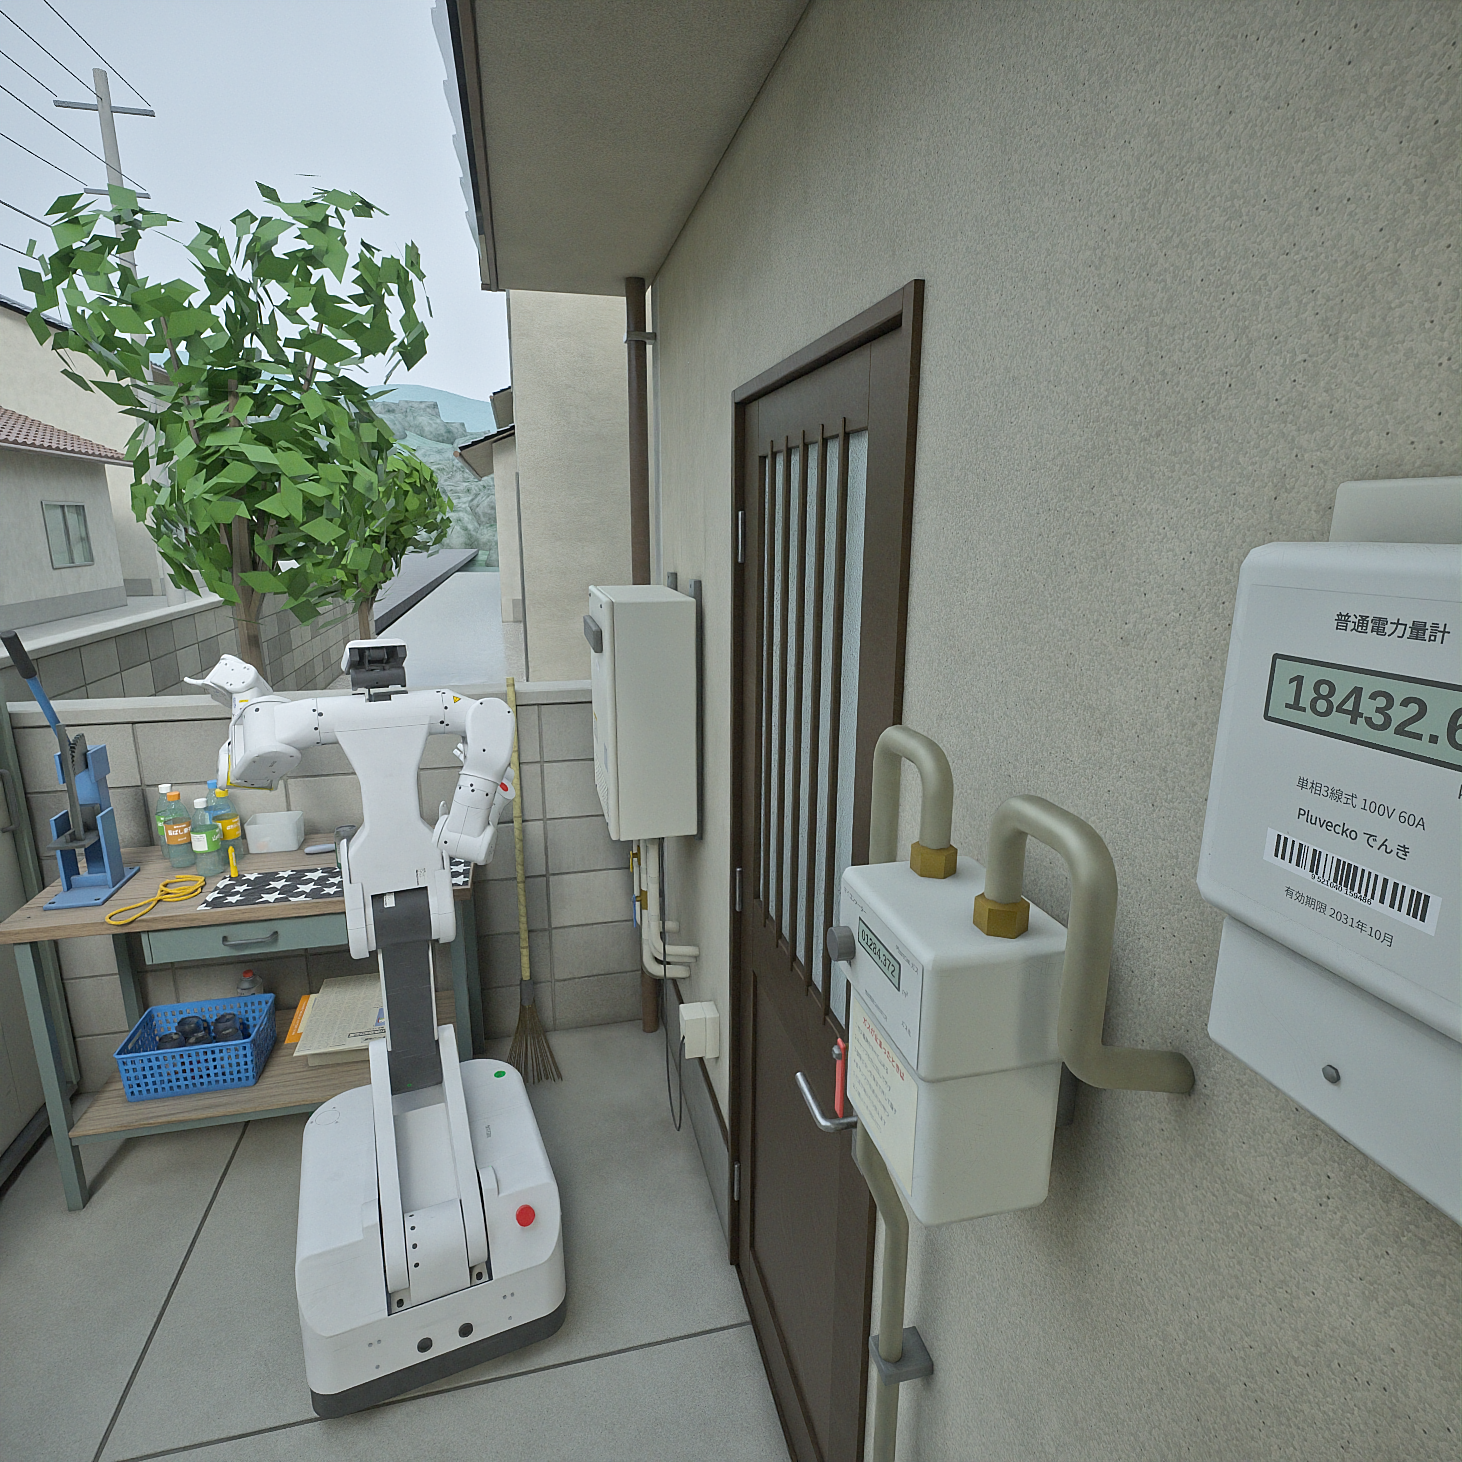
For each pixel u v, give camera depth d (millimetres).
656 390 2548
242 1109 2280
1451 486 384
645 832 2121
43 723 2418
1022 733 749
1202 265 530
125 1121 2228
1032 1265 777
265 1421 1714
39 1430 1696
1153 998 605
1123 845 628
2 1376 1802
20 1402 1749
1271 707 396
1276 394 483
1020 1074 640
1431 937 331
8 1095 2357
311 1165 1885
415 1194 1885
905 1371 985
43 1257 2093
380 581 7577
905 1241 957
